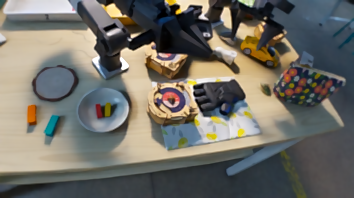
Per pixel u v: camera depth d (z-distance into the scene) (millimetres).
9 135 426
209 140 503
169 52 326
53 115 464
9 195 954
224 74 656
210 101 556
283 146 796
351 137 1562
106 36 469
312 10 3008
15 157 401
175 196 1110
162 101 495
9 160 395
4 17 656
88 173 859
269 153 876
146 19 325
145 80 588
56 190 1023
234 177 1227
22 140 426
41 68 554
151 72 611
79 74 563
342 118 1683
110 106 497
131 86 567
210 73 649
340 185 1268
